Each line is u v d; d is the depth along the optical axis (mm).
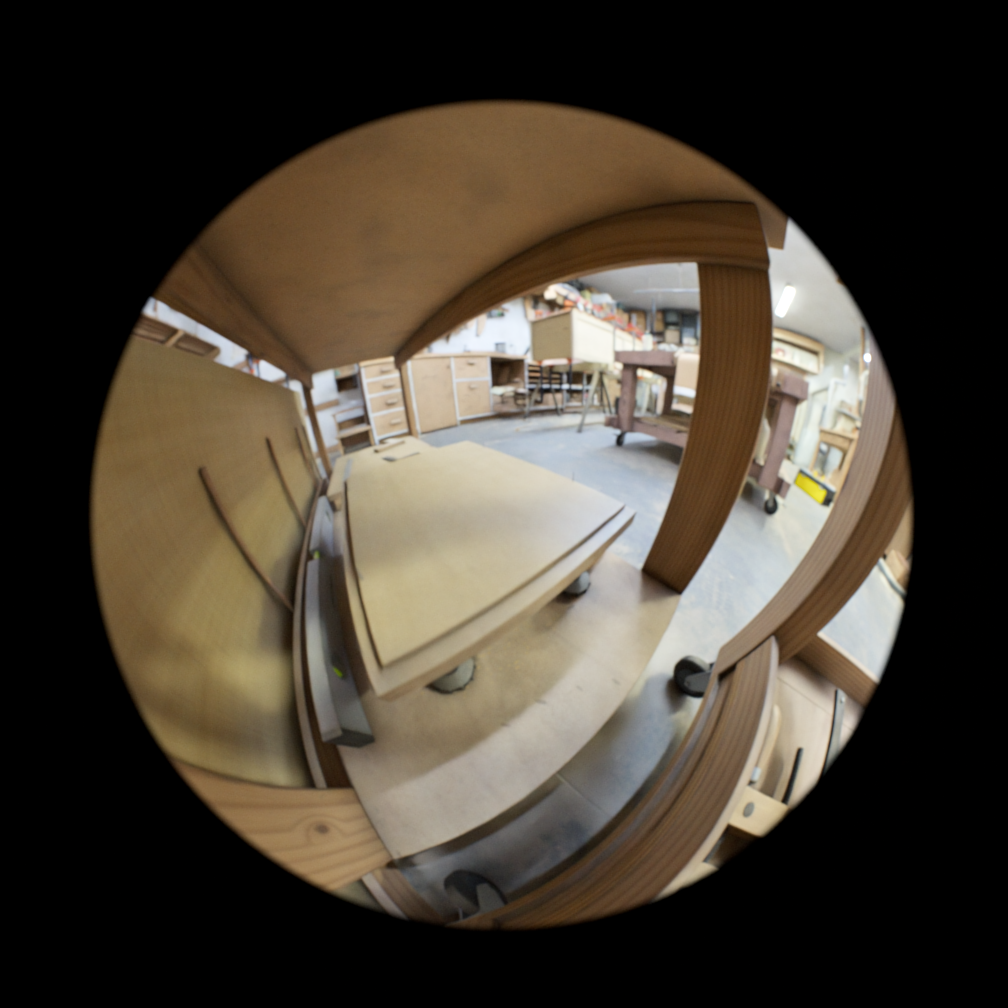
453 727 156
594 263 152
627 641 222
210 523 148
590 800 130
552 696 181
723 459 168
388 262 182
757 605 317
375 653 109
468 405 2412
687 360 657
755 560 442
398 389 1846
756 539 522
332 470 927
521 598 147
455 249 187
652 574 302
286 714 145
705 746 83
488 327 2629
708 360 136
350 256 133
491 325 2636
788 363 1299
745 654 126
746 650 128
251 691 110
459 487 283
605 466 1152
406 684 97
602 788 143
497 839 89
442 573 161
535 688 191
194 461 116
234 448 234
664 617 238
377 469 370
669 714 213
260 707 108
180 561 75
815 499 715
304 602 347
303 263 97
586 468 1127
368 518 230
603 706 162
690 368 661
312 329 310
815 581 61
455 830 62
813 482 731
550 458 1277
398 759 119
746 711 67
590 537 198
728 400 138
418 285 288
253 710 93
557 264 185
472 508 238
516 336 2963
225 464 202
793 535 479
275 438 471
